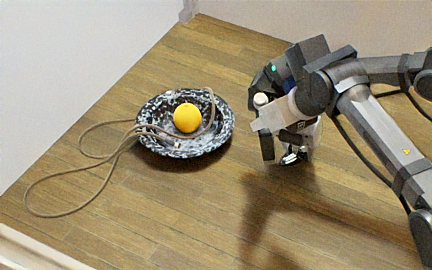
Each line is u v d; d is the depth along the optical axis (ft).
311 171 5.638
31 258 2.342
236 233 5.267
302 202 5.437
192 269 5.074
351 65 3.819
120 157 5.802
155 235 5.279
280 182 5.574
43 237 5.300
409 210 3.579
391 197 5.441
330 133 5.902
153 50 6.676
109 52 6.158
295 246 5.174
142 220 5.374
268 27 6.707
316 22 6.394
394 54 6.195
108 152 5.842
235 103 6.173
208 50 6.650
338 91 3.736
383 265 5.044
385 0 5.902
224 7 6.822
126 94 6.292
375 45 6.234
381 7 5.963
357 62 3.849
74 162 5.782
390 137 3.599
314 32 6.476
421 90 4.449
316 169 5.650
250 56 6.575
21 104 5.417
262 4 6.570
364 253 5.116
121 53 6.318
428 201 3.389
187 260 5.125
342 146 5.803
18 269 2.288
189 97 6.039
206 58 6.576
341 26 6.286
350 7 6.115
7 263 2.305
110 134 5.976
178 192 5.541
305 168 5.661
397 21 5.972
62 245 5.247
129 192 5.557
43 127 5.740
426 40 5.949
